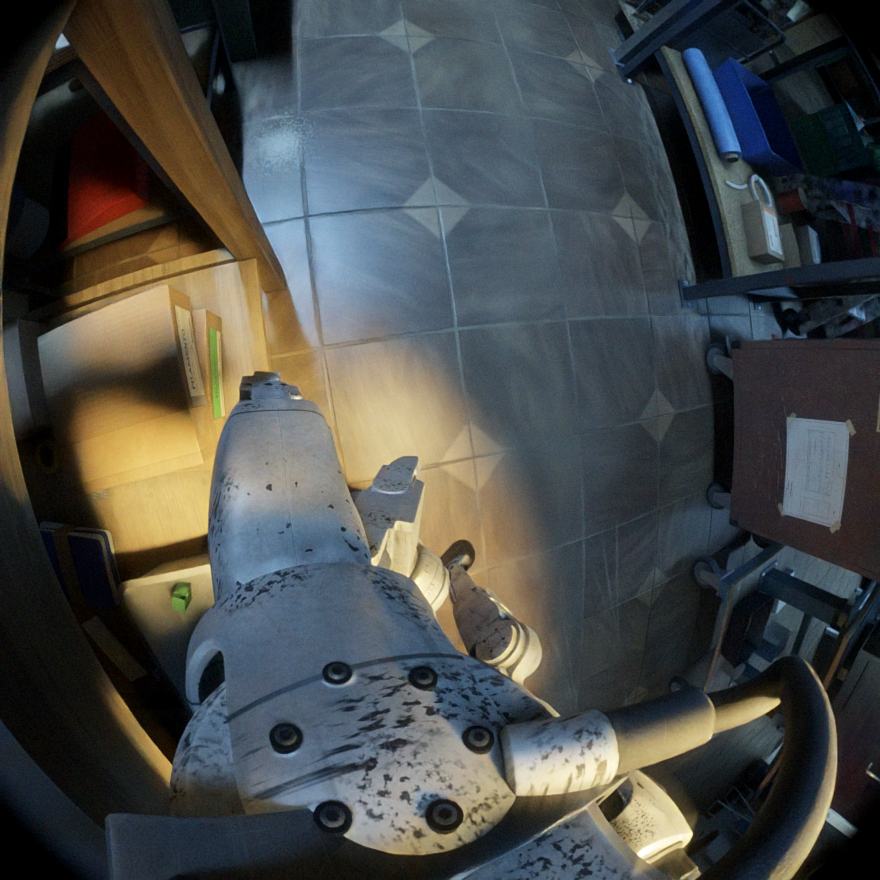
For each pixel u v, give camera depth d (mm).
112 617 488
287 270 720
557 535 967
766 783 612
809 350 647
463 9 694
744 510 920
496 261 829
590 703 1131
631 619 1104
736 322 1070
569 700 1096
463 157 774
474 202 797
